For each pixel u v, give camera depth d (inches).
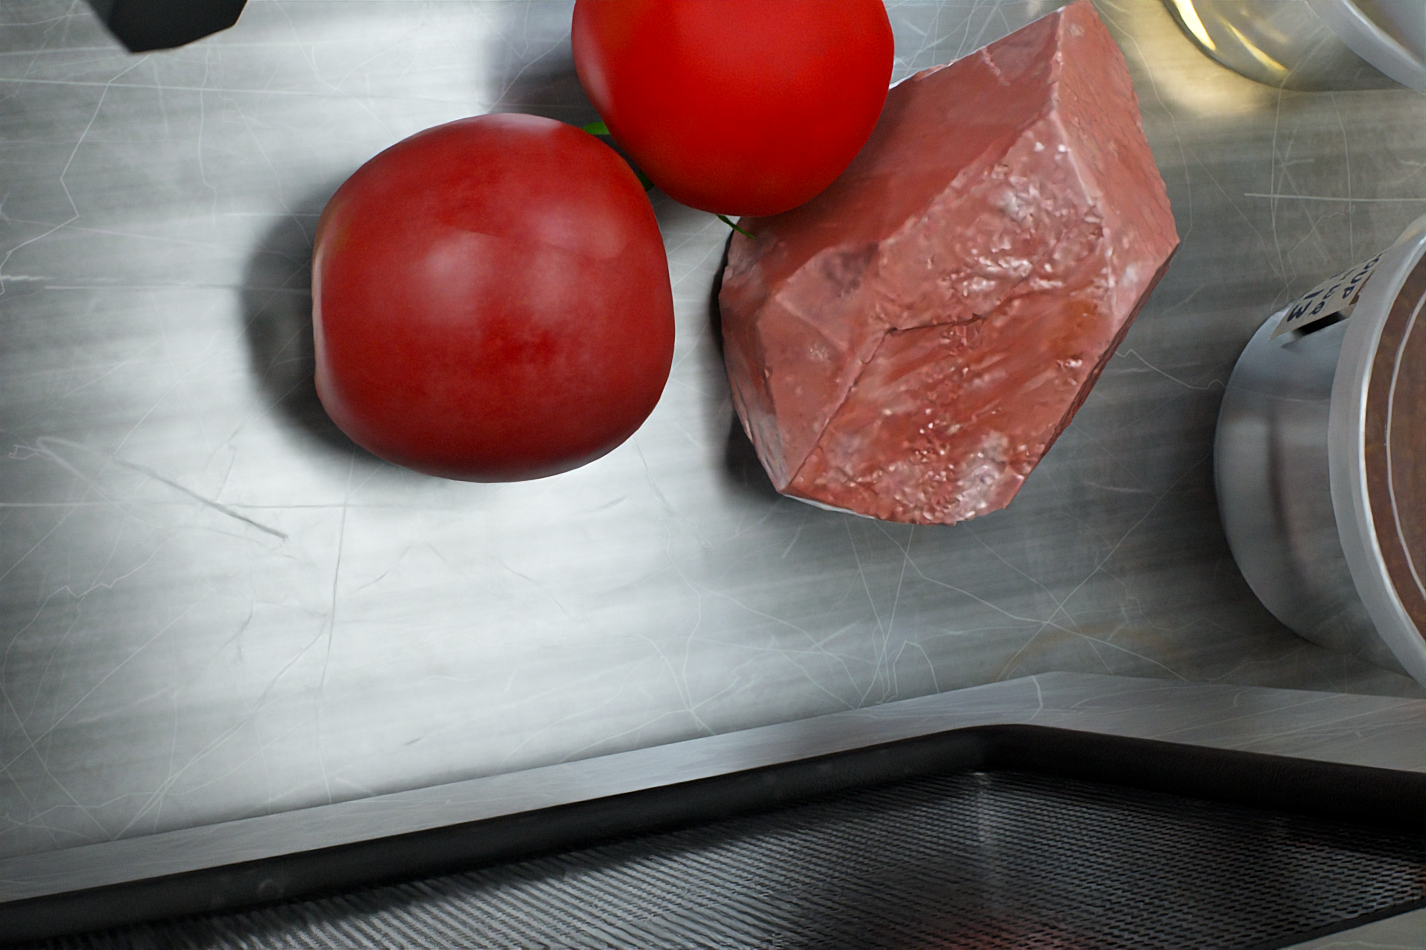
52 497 16.85
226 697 17.25
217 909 14.00
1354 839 11.28
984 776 15.18
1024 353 17.10
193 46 17.33
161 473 17.14
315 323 15.92
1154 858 11.64
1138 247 16.92
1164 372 20.13
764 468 18.23
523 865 14.22
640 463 18.44
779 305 17.77
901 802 14.63
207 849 15.03
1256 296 20.50
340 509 17.60
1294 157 20.71
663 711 18.43
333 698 17.53
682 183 16.77
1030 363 17.10
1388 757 12.15
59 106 16.97
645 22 16.25
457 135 15.90
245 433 17.37
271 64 17.54
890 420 17.49
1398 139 21.14
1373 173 21.02
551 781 16.23
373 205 15.63
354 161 17.74
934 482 17.50
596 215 15.62
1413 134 21.20
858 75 16.53
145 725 17.03
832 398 17.51
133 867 14.61
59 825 16.77
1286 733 13.54
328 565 17.55
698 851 13.88
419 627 17.78
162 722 17.07
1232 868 11.09
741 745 16.77
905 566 19.20
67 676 16.84
